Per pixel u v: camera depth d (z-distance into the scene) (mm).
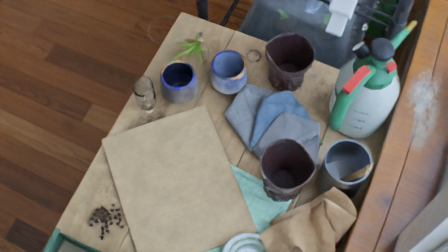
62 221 1052
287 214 1034
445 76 1094
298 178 1043
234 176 1083
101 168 1100
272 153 1031
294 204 1063
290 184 1057
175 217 1048
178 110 1154
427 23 1153
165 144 1116
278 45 1136
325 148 1112
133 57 2161
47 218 1878
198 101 1162
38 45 2196
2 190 1924
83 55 2170
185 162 1097
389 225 961
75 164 1967
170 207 1056
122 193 1071
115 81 2115
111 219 1049
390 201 982
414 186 992
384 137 1120
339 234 985
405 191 989
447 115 1055
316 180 1082
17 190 1924
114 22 2237
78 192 1078
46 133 2022
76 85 2110
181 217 1048
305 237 1008
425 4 2074
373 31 1963
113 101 2077
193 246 1023
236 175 1088
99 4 2280
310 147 1095
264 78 1184
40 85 2113
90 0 2290
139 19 2240
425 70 1101
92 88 2103
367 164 1009
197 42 1205
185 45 1184
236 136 1126
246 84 1142
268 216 1051
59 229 1002
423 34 1140
